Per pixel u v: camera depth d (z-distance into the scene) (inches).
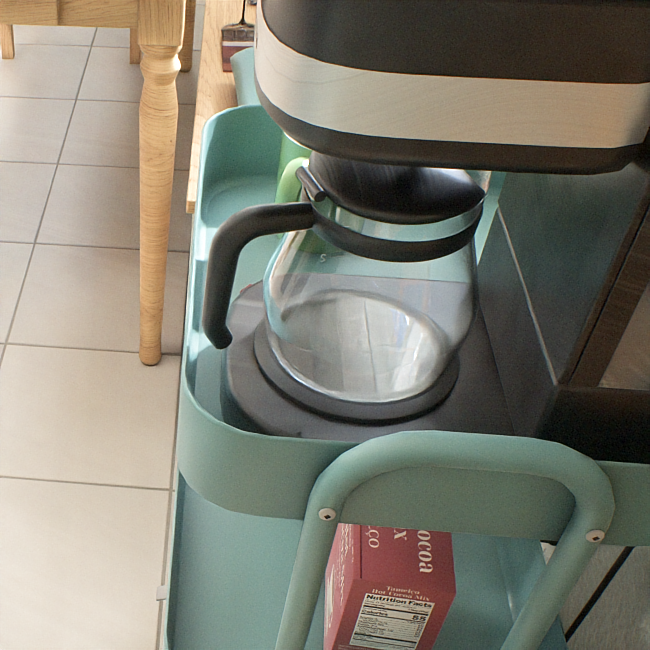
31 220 82.71
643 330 21.80
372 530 29.99
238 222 21.19
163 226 60.35
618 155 16.83
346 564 30.49
